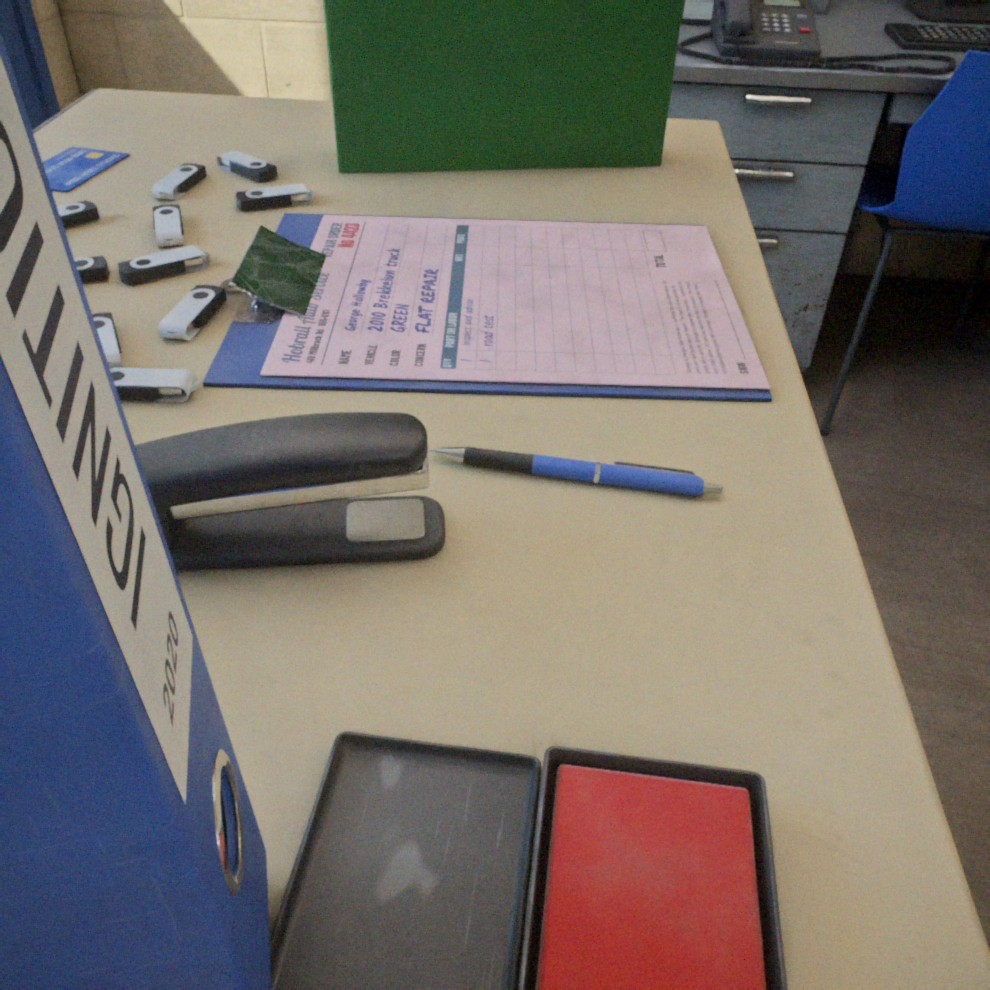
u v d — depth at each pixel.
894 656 1.559
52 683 0.138
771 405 0.493
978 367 2.305
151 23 2.412
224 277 0.592
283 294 0.553
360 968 0.259
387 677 0.343
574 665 0.350
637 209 0.696
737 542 0.407
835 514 0.424
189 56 2.458
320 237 0.631
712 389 0.498
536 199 0.706
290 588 0.378
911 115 1.734
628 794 0.292
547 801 0.300
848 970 0.265
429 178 0.734
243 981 0.212
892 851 0.294
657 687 0.343
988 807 1.339
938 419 2.119
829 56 1.759
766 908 0.269
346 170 0.736
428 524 0.399
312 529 0.394
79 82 2.526
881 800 0.308
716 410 0.488
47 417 0.127
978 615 1.638
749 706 0.337
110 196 0.689
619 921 0.260
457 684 0.342
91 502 0.143
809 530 0.414
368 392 0.492
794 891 0.283
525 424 0.473
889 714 0.336
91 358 0.157
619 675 0.347
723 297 0.578
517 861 0.285
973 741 1.428
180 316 0.530
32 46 2.282
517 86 0.712
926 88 1.682
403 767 0.310
